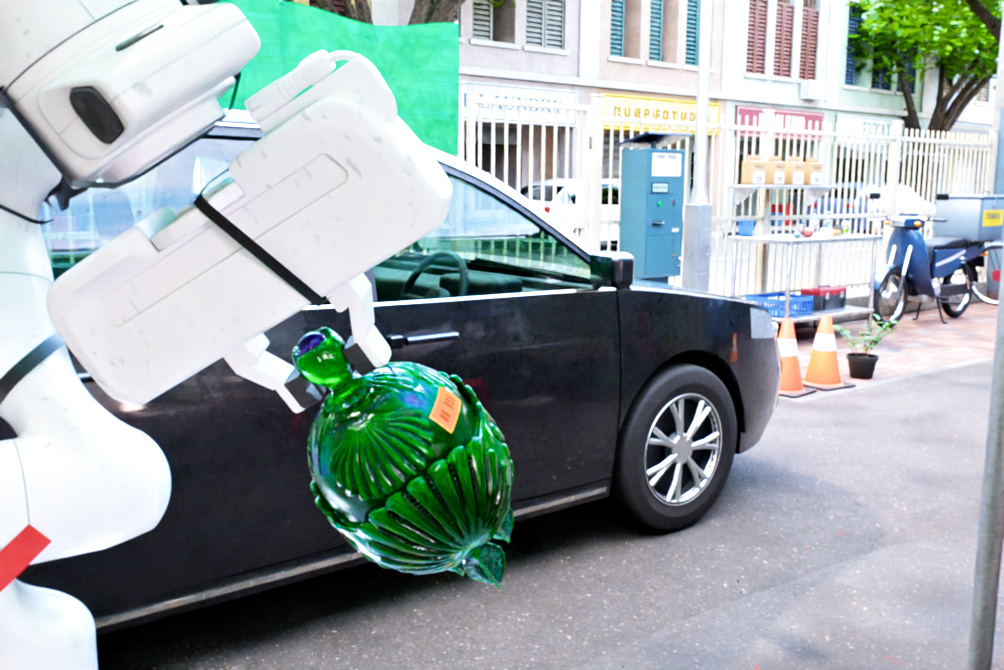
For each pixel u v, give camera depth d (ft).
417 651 8.265
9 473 2.479
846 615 9.003
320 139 1.290
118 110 1.094
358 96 1.306
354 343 1.452
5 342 2.574
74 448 2.582
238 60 1.165
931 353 23.505
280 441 7.740
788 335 18.680
